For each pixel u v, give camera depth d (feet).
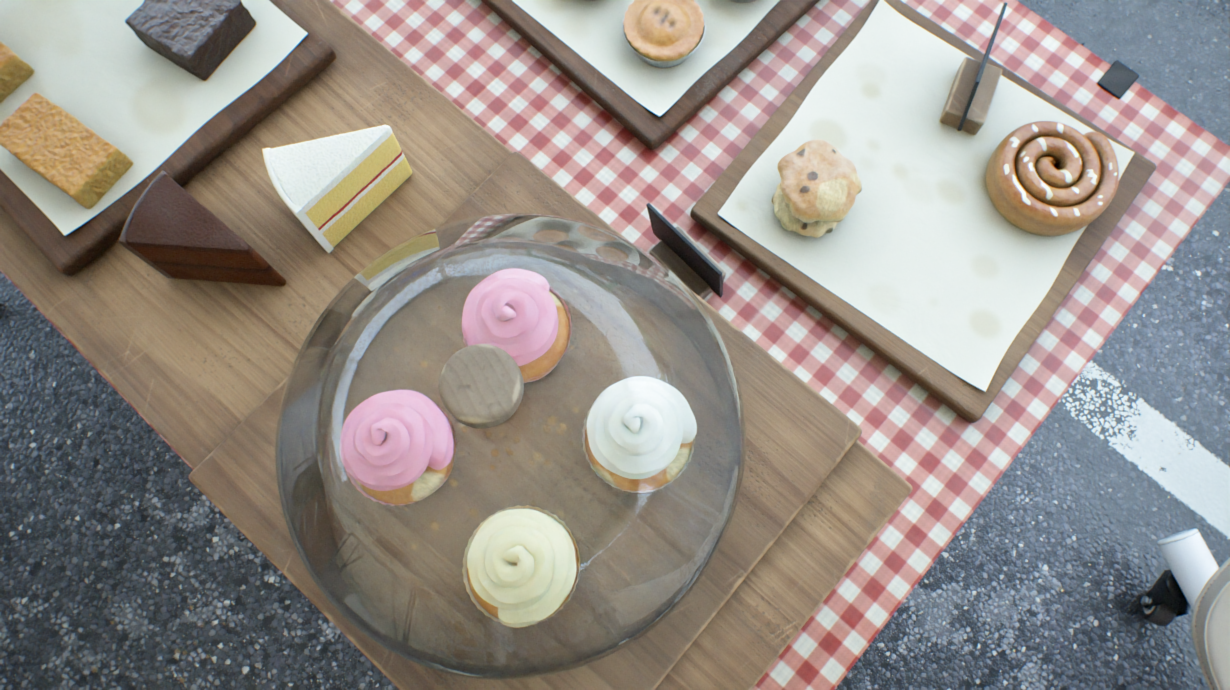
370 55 2.100
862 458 1.816
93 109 1.996
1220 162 2.327
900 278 2.179
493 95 2.402
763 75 2.413
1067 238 2.205
